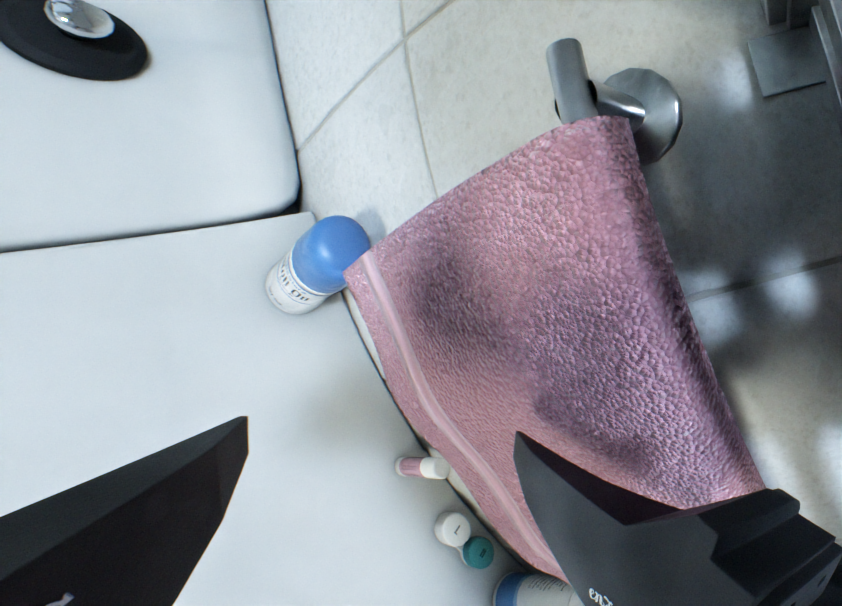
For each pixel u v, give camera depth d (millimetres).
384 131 135
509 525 132
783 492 72
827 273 162
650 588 56
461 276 95
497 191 87
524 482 80
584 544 65
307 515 96
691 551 53
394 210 149
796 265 161
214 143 78
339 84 122
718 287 164
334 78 121
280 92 114
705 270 161
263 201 107
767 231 157
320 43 112
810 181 151
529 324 99
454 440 117
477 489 129
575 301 96
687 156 147
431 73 128
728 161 148
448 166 144
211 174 78
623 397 105
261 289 103
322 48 113
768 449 191
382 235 153
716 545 51
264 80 102
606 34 130
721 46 134
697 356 115
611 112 106
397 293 97
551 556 135
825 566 58
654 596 55
